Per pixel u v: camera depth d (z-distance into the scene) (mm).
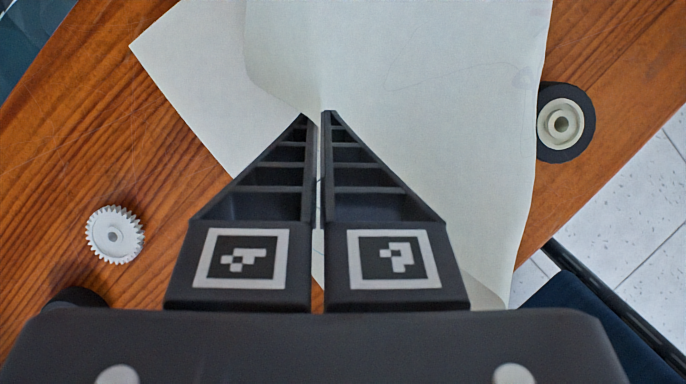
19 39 210
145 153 227
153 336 61
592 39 217
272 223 93
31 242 238
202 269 81
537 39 165
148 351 59
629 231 1055
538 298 441
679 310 1119
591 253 1067
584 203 239
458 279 82
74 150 226
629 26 216
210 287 78
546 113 209
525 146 181
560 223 242
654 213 1045
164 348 60
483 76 167
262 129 211
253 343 62
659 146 1003
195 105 210
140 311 66
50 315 63
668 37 217
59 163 227
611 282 1089
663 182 1026
